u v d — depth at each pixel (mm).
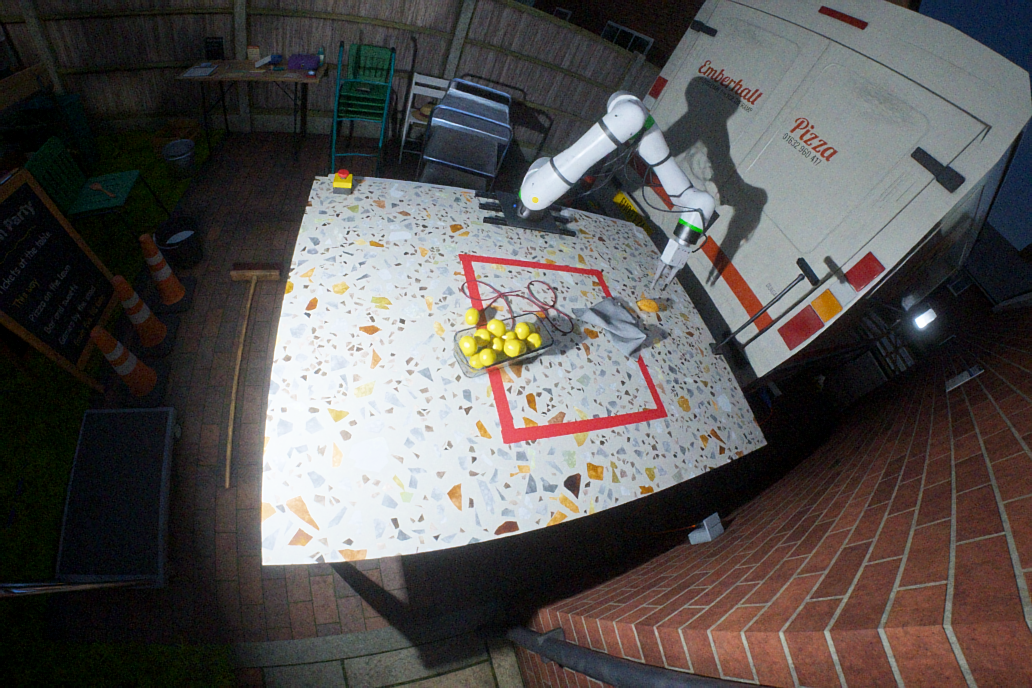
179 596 846
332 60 2462
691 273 1939
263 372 1531
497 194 1445
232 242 1908
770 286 1462
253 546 1084
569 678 788
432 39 2551
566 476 809
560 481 796
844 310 1111
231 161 2370
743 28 1311
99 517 763
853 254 1056
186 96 2184
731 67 1455
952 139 605
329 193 1153
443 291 1041
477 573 1322
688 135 1838
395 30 2401
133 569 732
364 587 1149
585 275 1334
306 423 684
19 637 460
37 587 327
